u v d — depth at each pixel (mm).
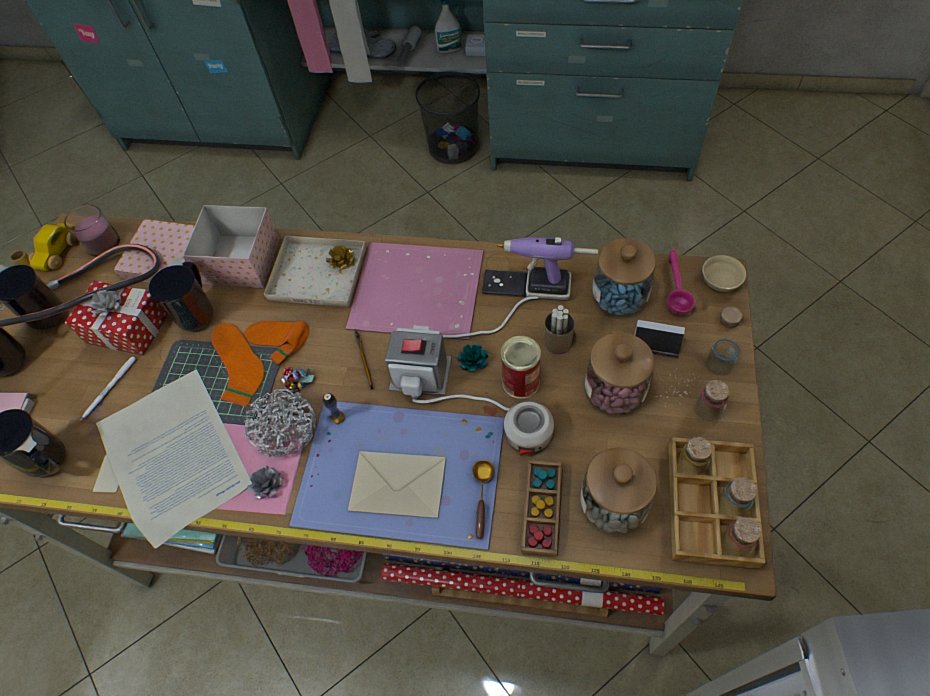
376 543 1200
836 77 3017
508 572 1742
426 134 2963
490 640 1941
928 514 2063
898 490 2107
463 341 1413
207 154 3079
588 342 1395
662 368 1355
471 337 1417
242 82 2684
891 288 2502
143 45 2598
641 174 2871
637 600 1681
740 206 2749
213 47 2564
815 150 2892
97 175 3044
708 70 2374
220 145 3086
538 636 1940
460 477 1253
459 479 1251
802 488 2126
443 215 2808
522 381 1277
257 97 2737
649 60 2372
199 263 1459
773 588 1126
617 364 1223
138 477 1289
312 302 1474
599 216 2763
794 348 2391
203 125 2903
